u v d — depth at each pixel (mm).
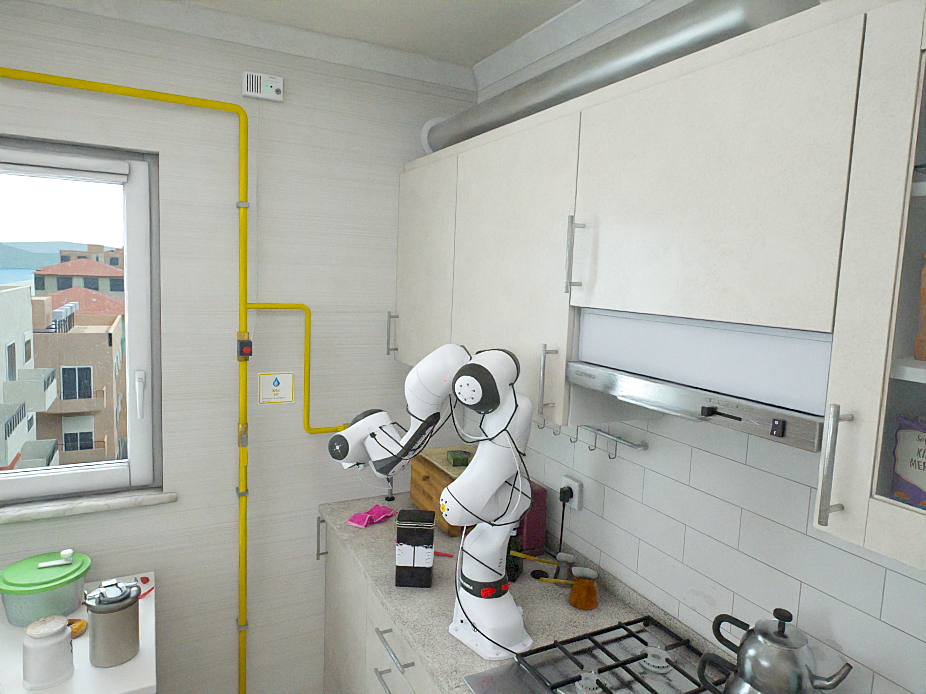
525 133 1522
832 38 838
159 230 2002
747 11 1083
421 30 1996
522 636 1463
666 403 1114
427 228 2065
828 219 846
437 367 1431
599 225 1276
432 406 1487
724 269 1000
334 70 2142
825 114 848
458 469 2170
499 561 1493
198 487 2086
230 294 2064
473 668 1372
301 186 2134
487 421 1418
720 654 1394
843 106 826
